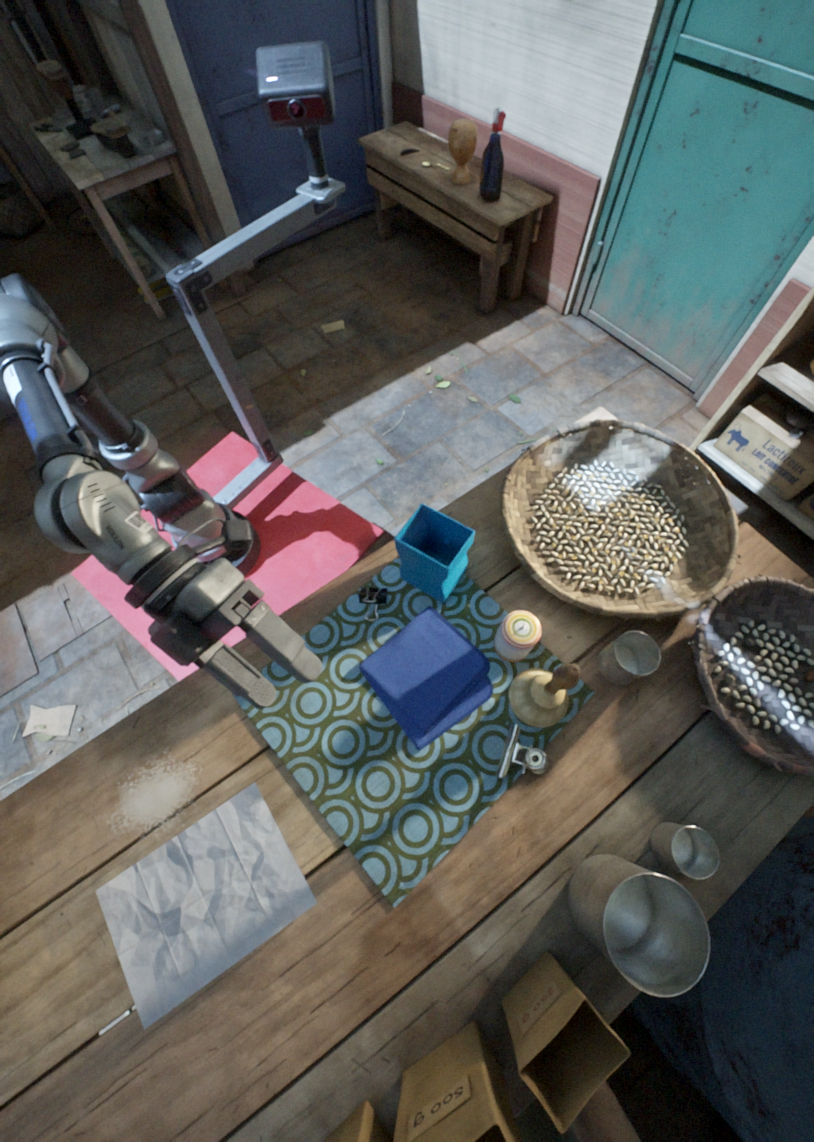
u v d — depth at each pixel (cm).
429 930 48.1
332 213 240.3
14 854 52.9
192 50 160.5
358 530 92.9
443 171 183.6
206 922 49.3
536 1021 37.3
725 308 153.0
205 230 200.3
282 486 98.6
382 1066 43.3
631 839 50.7
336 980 46.5
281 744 56.8
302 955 47.6
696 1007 60.8
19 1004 46.5
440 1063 41.0
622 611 56.5
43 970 47.8
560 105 151.8
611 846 50.5
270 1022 45.2
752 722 55.0
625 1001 44.5
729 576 58.1
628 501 68.9
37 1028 45.6
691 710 56.3
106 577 91.3
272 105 49.2
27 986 47.2
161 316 217.2
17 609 155.0
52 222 260.6
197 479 100.7
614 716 56.5
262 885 50.6
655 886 46.1
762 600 60.0
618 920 47.2
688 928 40.5
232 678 39.8
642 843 50.4
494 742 55.7
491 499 71.0
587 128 149.4
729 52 112.2
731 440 147.0
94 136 178.8
